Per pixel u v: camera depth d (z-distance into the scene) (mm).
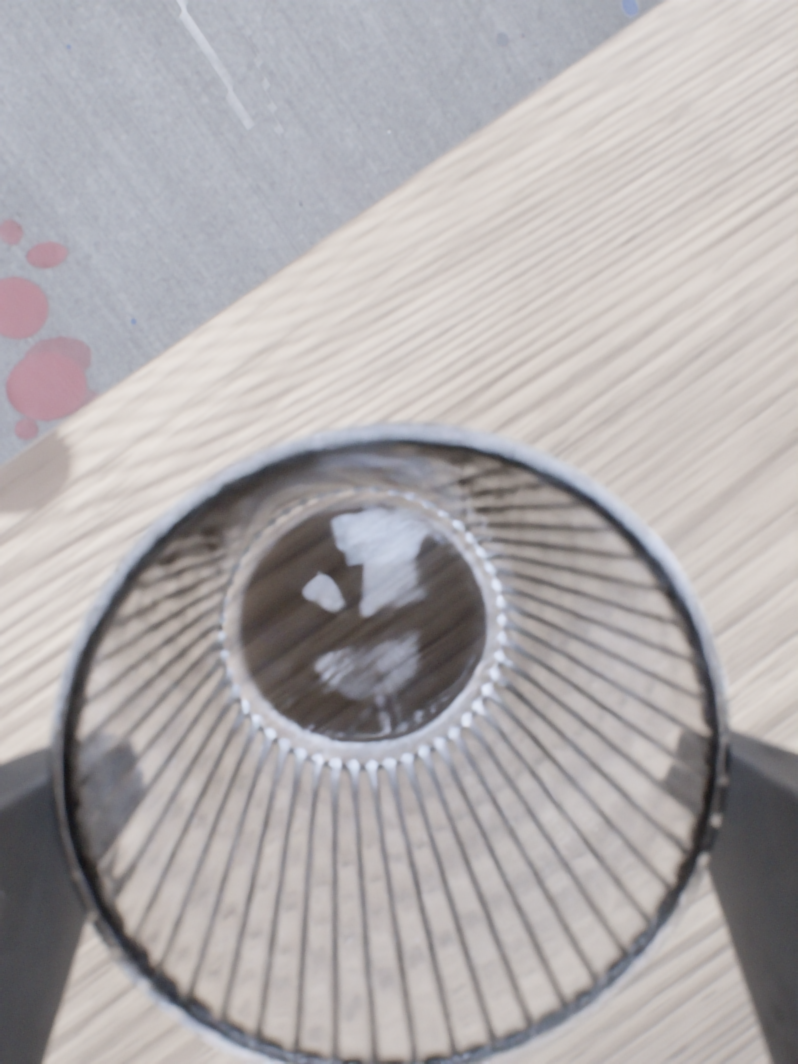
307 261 178
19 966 87
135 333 792
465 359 183
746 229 186
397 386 182
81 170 773
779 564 194
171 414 178
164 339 795
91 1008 189
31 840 90
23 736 181
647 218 183
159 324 793
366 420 182
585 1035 201
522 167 180
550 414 186
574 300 184
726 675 196
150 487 179
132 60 768
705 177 184
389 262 179
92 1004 189
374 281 179
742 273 187
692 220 184
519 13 797
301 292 178
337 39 784
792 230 187
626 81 180
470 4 792
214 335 177
